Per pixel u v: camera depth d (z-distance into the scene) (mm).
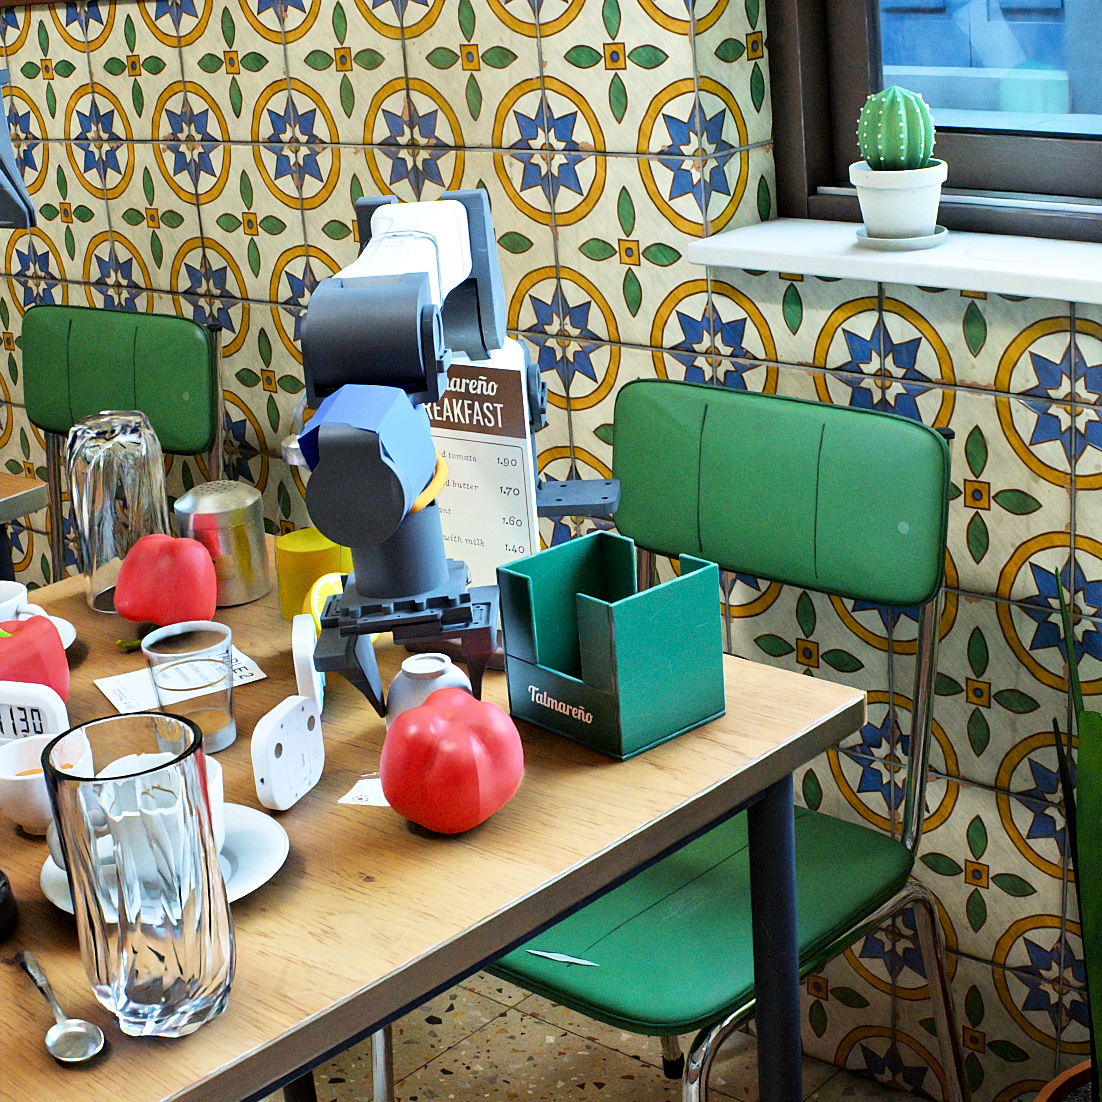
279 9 2214
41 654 1306
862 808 1997
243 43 2273
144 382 2312
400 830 1148
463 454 1358
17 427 2865
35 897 1097
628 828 1128
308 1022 957
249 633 1474
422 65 2090
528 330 2106
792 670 2004
